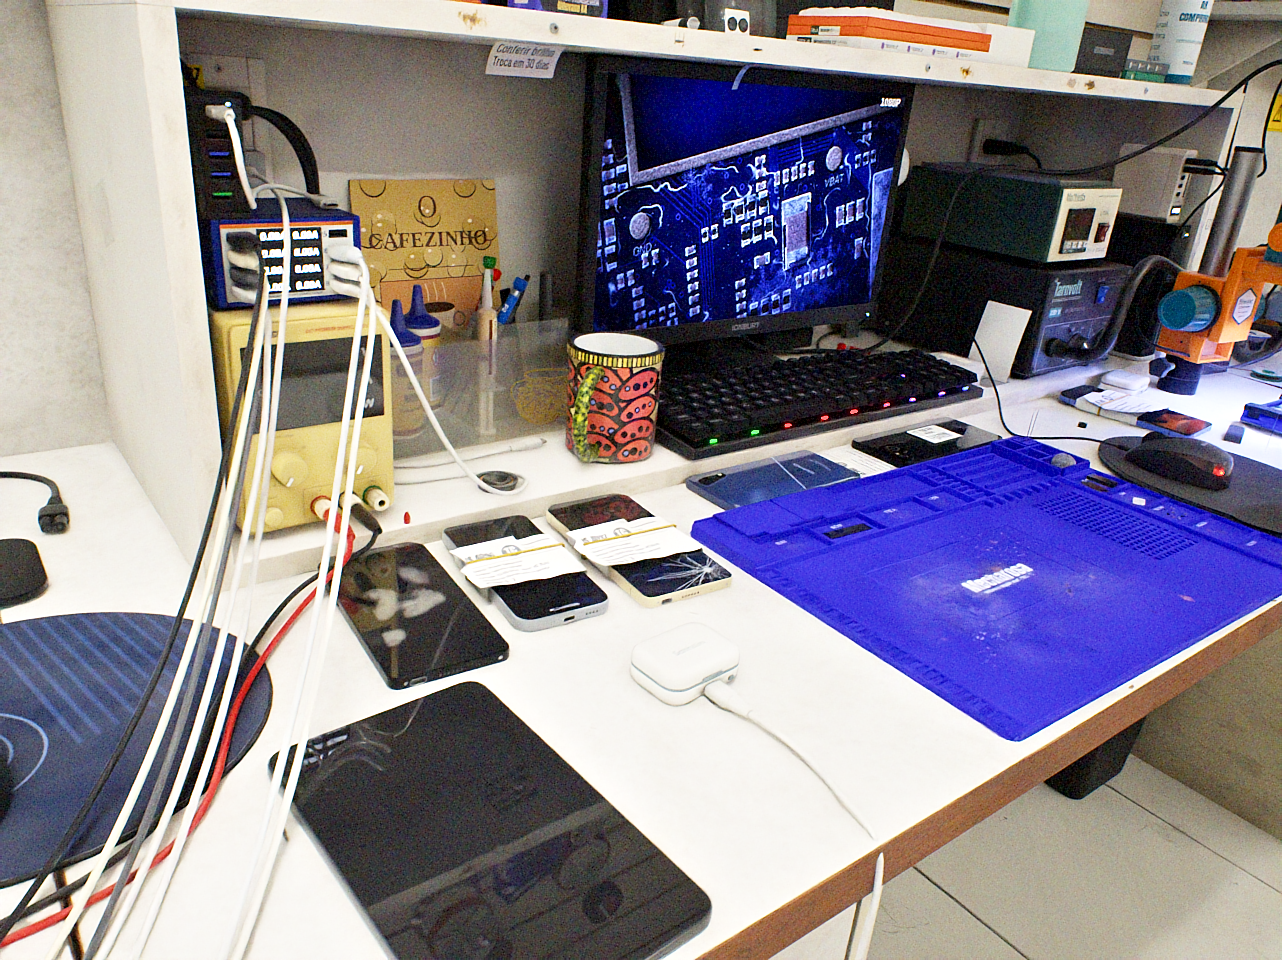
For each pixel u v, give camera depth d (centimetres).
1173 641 65.4
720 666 56.0
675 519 78.3
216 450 59.2
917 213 125.0
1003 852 151.5
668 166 91.9
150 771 46.6
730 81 92.5
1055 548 77.7
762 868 44.2
